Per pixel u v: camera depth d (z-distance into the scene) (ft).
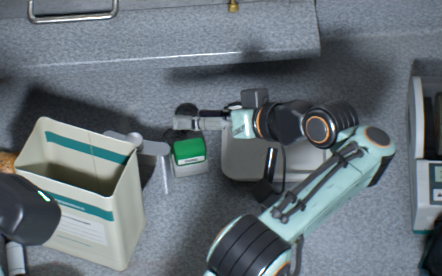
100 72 6.238
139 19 6.009
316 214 4.193
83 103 6.132
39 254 5.652
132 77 6.207
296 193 4.198
